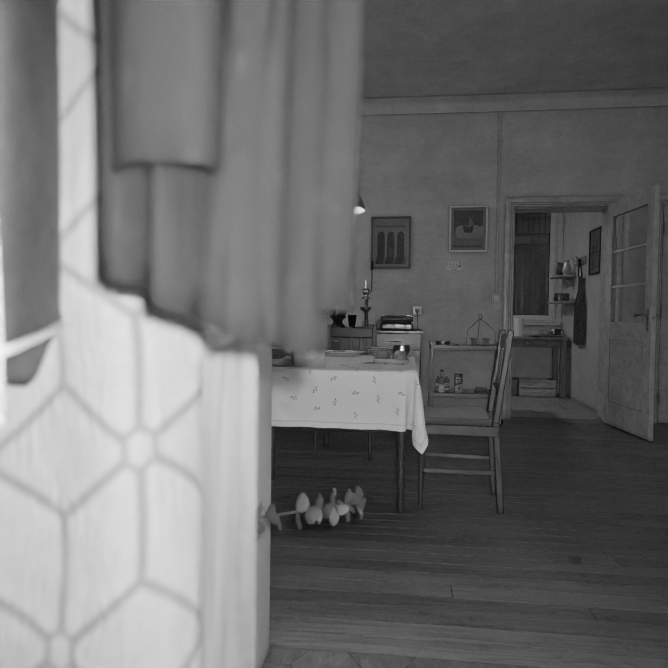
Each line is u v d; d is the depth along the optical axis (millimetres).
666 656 1813
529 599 2155
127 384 504
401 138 6039
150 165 368
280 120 387
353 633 1907
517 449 4609
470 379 6036
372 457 4282
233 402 630
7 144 392
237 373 631
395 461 4171
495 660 1770
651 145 5790
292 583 2254
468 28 4529
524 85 5615
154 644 512
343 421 2618
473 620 1999
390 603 2107
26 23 393
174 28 330
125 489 504
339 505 1141
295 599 2128
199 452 562
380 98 5936
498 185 5940
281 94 386
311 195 428
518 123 5914
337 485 3562
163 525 520
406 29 4551
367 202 6093
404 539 2712
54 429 518
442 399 6071
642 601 2159
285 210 406
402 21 4430
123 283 384
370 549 2590
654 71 5299
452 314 6036
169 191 368
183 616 530
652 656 1811
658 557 2558
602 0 4136
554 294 7863
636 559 2532
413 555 2531
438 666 1735
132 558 506
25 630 524
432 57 5029
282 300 428
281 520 2942
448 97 5879
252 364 638
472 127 5962
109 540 504
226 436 627
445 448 4609
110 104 375
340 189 437
